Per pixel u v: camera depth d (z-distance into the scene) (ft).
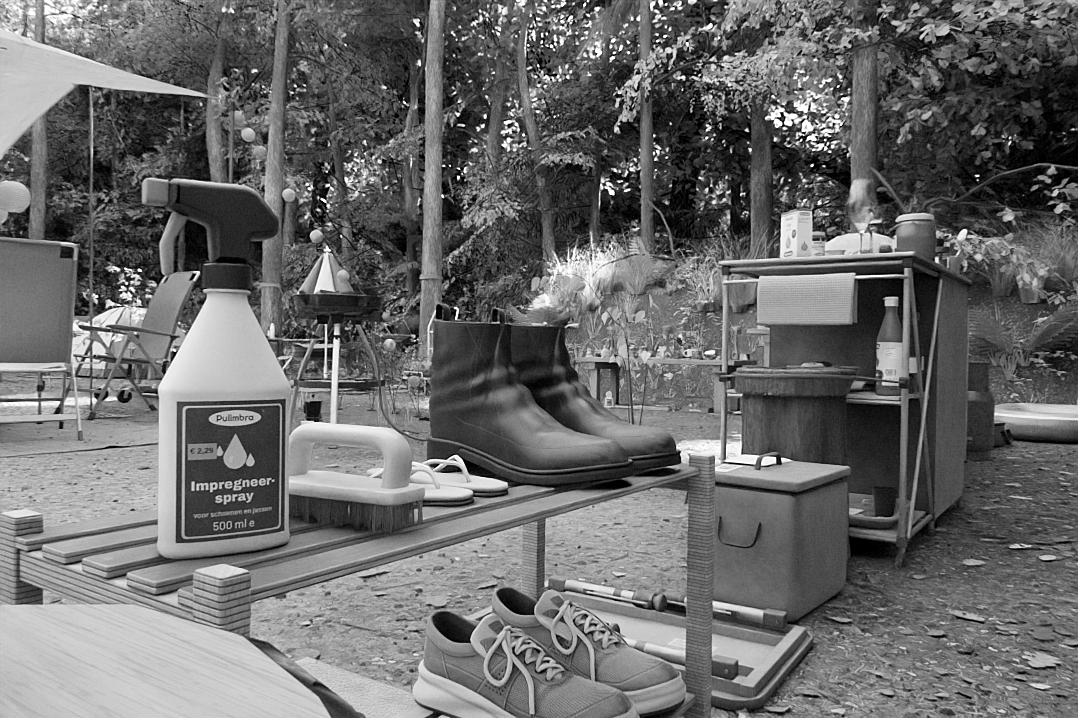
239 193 1.967
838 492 6.026
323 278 34.532
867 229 28.403
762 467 6.072
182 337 43.503
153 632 0.905
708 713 3.523
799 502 5.457
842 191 41.447
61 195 63.916
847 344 8.614
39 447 13.855
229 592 1.589
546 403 3.558
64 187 66.097
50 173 64.456
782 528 5.456
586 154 44.023
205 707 0.721
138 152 74.680
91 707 0.718
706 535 3.483
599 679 3.334
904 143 34.241
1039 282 23.918
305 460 2.402
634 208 62.057
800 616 5.516
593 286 37.058
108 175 74.485
